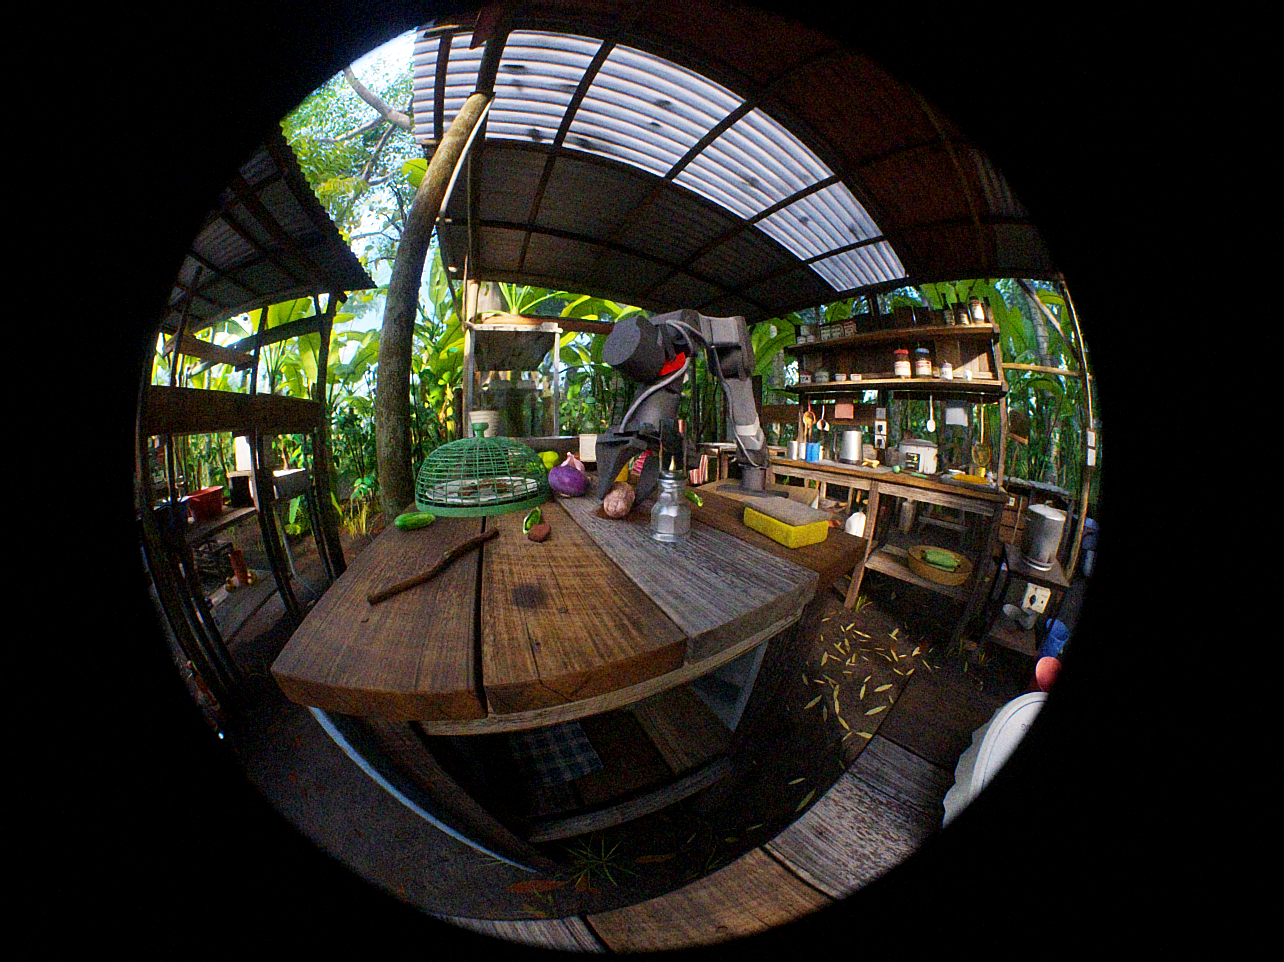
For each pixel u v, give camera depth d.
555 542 0.307
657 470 0.405
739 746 0.340
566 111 0.559
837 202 0.815
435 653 0.124
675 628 0.164
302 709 0.376
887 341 1.233
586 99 0.506
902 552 1.205
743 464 0.752
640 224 1.461
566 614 0.179
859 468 1.300
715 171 0.902
